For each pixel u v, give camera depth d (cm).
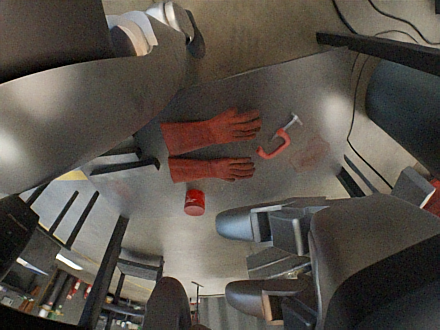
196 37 65.0
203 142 58.5
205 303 166.8
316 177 72.9
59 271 235.6
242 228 8.6
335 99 58.5
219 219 9.9
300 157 66.8
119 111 6.5
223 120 56.3
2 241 22.8
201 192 68.7
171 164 59.7
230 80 53.5
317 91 56.8
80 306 219.4
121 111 6.6
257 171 67.5
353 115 87.2
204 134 57.4
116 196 70.7
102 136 5.5
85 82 5.1
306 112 59.3
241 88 54.6
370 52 41.8
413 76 53.8
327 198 7.1
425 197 27.0
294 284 6.2
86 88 5.1
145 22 13.6
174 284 5.0
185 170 61.6
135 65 8.4
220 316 145.8
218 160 62.6
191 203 61.7
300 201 8.1
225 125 56.9
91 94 5.3
